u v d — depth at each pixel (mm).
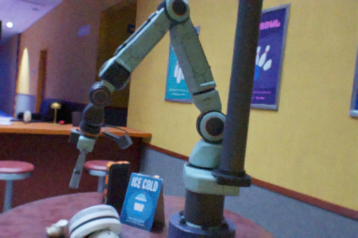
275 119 2307
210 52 2951
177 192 3258
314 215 2023
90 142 740
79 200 1086
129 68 733
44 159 3381
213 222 814
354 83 1852
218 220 822
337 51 1961
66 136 3474
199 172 769
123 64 726
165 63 3591
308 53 2123
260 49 2452
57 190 3478
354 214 1817
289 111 2216
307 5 2151
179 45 802
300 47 2175
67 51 6881
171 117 3428
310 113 2085
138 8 4218
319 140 2024
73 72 6450
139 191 928
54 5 7899
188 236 784
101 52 5447
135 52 743
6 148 3190
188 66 806
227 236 795
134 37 753
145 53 756
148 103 3863
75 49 6418
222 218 839
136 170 3940
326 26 2030
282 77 2280
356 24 1876
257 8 715
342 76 1927
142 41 754
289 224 2167
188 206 830
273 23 2366
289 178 2186
